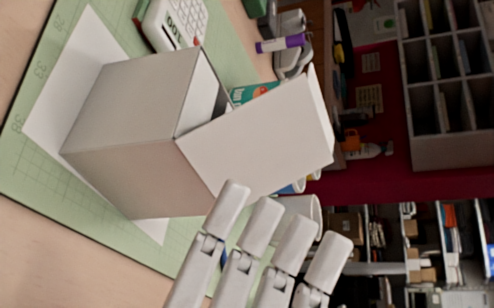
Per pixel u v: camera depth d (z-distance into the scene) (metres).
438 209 4.430
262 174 0.363
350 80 2.704
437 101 2.060
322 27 2.360
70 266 0.352
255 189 0.373
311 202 0.750
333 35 2.466
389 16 3.936
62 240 0.347
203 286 0.201
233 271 0.210
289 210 0.755
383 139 2.425
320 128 0.349
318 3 2.462
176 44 0.496
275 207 0.219
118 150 0.329
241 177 0.357
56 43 0.358
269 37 0.935
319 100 0.343
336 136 2.141
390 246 4.744
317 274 0.220
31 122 0.325
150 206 0.393
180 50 0.381
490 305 4.133
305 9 2.476
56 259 0.339
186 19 0.535
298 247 0.219
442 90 2.152
